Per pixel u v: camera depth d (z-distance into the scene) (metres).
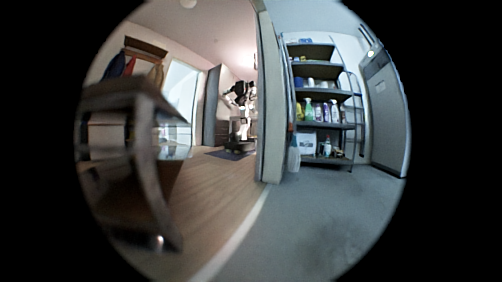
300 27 0.731
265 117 0.647
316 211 0.266
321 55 0.710
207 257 0.115
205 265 0.089
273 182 0.579
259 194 0.468
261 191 0.498
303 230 0.194
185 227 0.203
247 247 0.164
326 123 0.671
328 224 0.173
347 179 0.431
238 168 0.875
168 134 2.275
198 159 1.068
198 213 0.291
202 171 0.738
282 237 0.188
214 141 2.010
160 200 0.125
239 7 0.537
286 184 0.560
